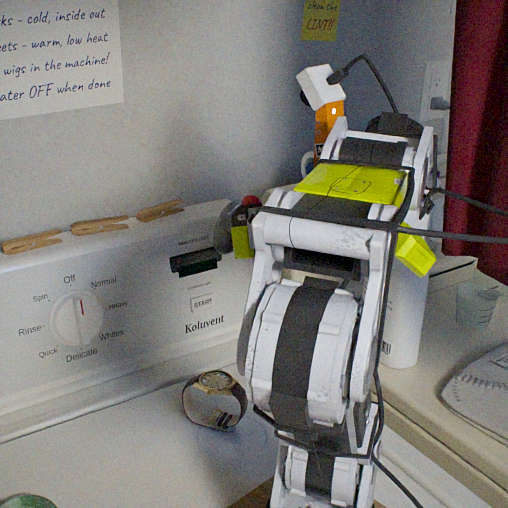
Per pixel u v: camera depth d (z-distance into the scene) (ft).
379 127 2.219
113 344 3.131
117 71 3.511
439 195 4.109
